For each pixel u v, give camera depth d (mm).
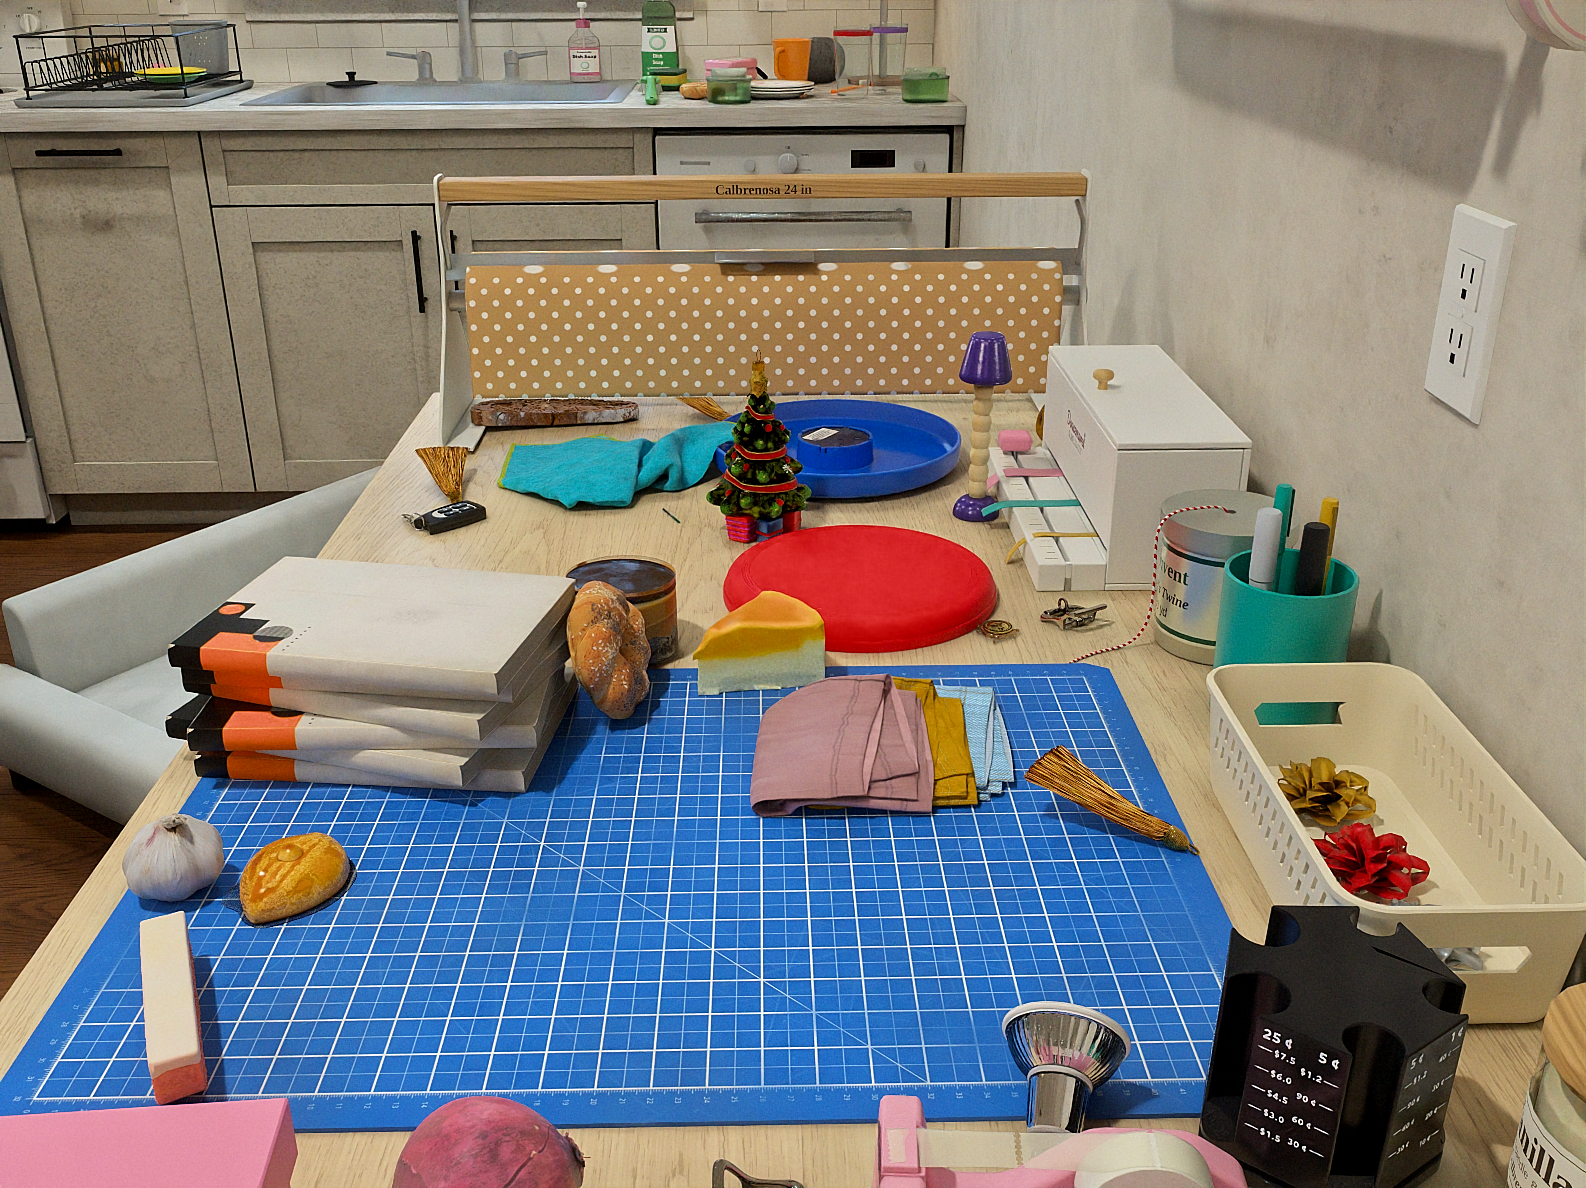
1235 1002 625
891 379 1547
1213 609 1060
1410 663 959
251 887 799
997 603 1181
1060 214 2061
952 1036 713
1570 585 767
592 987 747
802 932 788
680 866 844
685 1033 716
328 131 3005
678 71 3286
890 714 954
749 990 744
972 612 1132
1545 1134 576
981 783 908
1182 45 1458
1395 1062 586
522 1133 568
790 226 3092
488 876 836
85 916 808
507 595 970
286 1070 693
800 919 798
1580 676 759
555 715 986
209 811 900
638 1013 729
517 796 914
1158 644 1112
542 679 952
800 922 796
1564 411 771
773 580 1170
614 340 1529
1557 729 781
